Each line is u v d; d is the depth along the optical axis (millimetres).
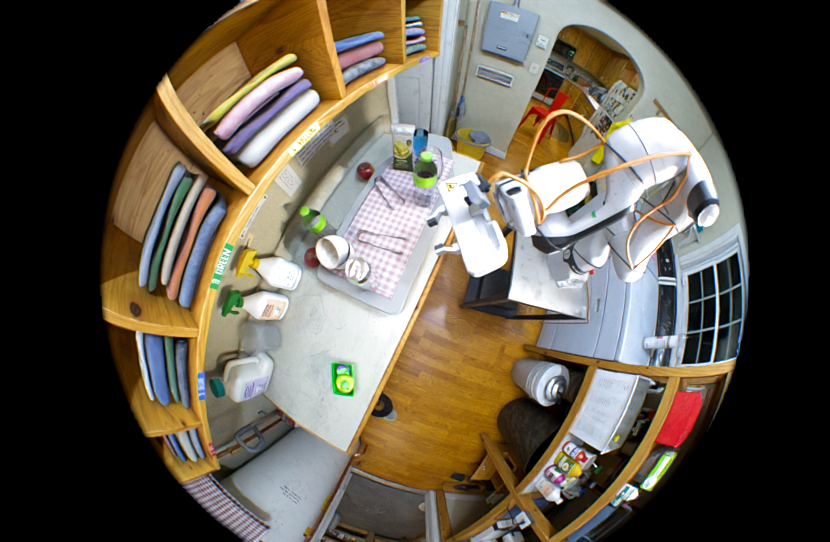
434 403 1293
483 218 297
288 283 542
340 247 423
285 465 431
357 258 409
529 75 826
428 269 625
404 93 1265
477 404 1292
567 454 439
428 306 1481
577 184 188
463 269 1558
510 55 680
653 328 553
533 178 247
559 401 815
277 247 528
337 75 170
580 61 1037
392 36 186
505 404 1287
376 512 845
